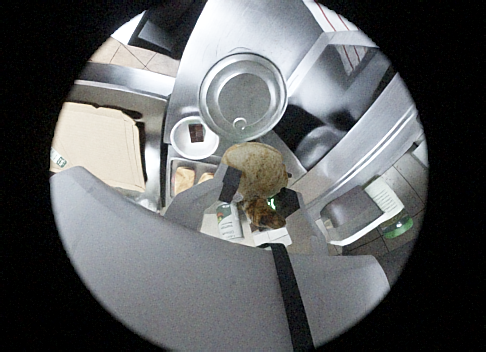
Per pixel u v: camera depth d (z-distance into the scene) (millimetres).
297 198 69
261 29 149
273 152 76
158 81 567
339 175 134
